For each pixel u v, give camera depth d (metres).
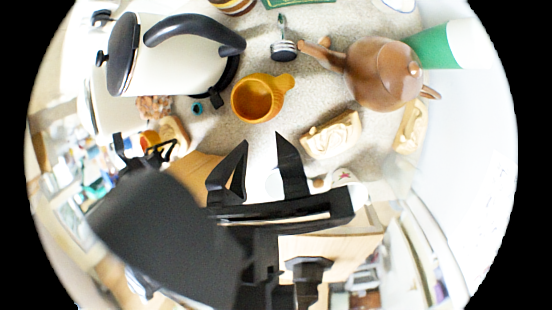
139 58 0.092
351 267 0.445
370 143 0.272
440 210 0.158
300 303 0.308
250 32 0.232
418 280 0.508
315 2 0.172
